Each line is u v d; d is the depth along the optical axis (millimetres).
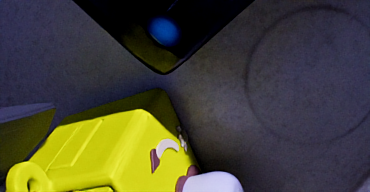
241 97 116
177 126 117
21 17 113
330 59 104
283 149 123
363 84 105
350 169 123
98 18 84
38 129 91
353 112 111
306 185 130
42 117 89
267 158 126
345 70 104
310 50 104
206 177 105
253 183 133
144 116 96
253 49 107
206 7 76
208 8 76
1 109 75
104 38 113
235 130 123
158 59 86
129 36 84
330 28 99
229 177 106
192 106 121
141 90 121
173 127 115
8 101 134
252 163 129
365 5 92
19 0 110
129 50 89
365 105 109
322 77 107
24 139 86
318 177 128
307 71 107
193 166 119
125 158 78
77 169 77
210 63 112
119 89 122
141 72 117
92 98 126
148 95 107
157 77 117
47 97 129
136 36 83
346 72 105
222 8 76
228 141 125
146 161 87
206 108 120
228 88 115
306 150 122
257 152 126
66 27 113
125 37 85
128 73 118
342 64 104
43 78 125
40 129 92
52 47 118
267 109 116
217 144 127
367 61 101
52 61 121
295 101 113
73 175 75
